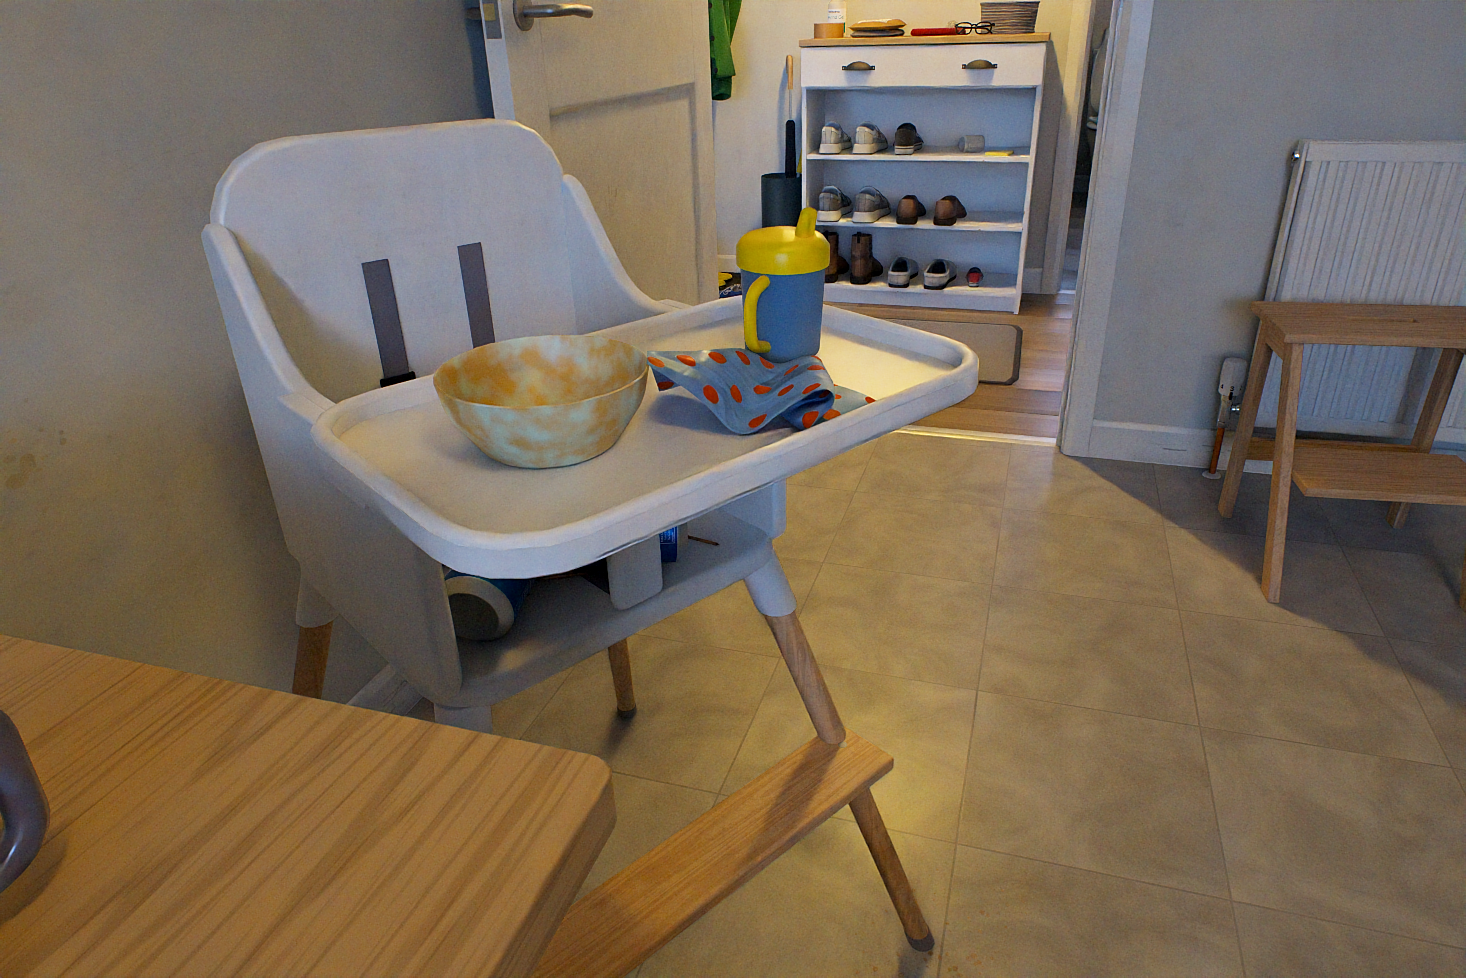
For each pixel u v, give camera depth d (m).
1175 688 1.522
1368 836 1.241
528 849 0.306
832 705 0.985
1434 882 1.174
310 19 1.183
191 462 1.085
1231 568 1.844
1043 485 2.189
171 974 0.268
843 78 3.260
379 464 0.585
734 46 3.646
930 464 2.307
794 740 1.434
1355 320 1.757
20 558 0.909
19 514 0.904
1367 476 1.673
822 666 1.597
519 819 0.317
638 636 1.689
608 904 0.818
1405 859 1.206
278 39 1.138
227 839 0.313
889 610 1.743
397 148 0.851
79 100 0.916
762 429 0.626
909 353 0.759
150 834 0.315
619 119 1.791
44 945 0.278
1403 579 1.793
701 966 1.095
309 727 0.362
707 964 1.097
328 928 0.281
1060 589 1.792
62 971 0.270
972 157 3.269
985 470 2.269
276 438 0.805
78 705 0.378
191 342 1.067
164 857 0.306
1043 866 1.211
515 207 0.947
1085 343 2.208
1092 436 2.297
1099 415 2.285
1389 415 2.019
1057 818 1.282
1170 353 2.176
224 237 0.765
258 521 1.191
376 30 1.298
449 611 0.677
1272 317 1.763
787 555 1.931
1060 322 3.340
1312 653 1.595
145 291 1.005
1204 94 1.940
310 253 0.828
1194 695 1.505
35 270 0.893
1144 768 1.363
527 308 0.992
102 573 0.993
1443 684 1.514
